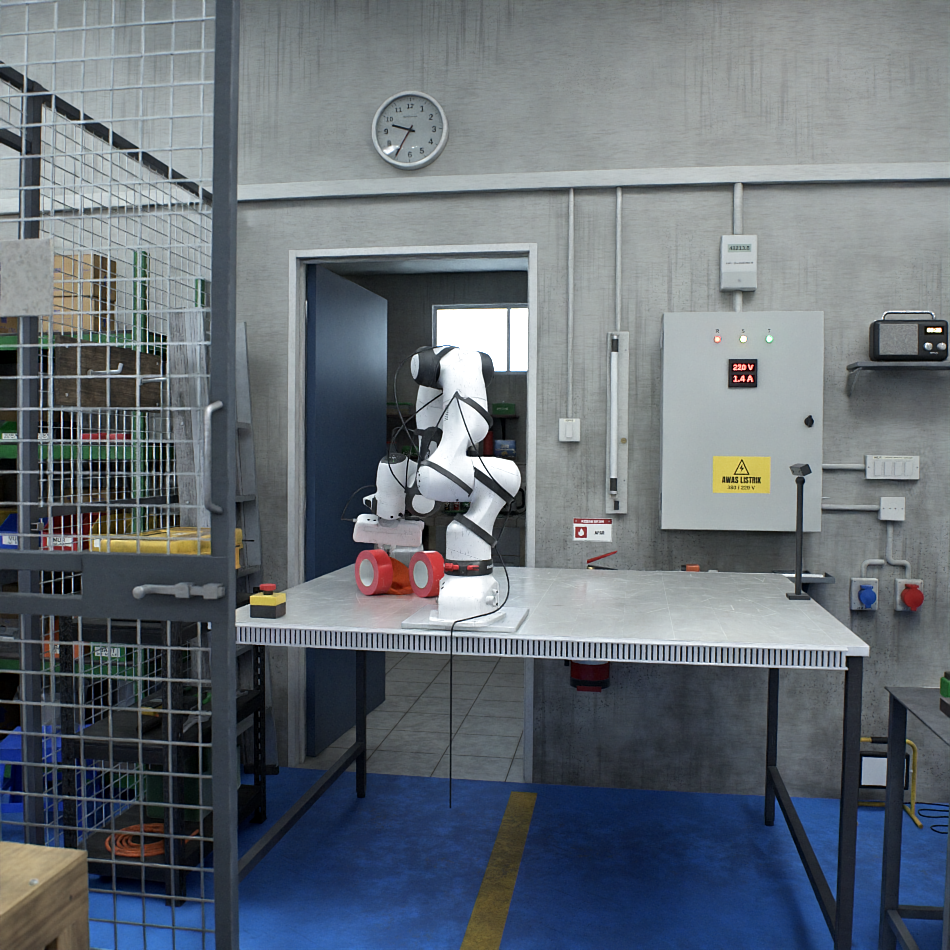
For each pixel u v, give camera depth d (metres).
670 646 2.028
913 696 2.165
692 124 3.453
